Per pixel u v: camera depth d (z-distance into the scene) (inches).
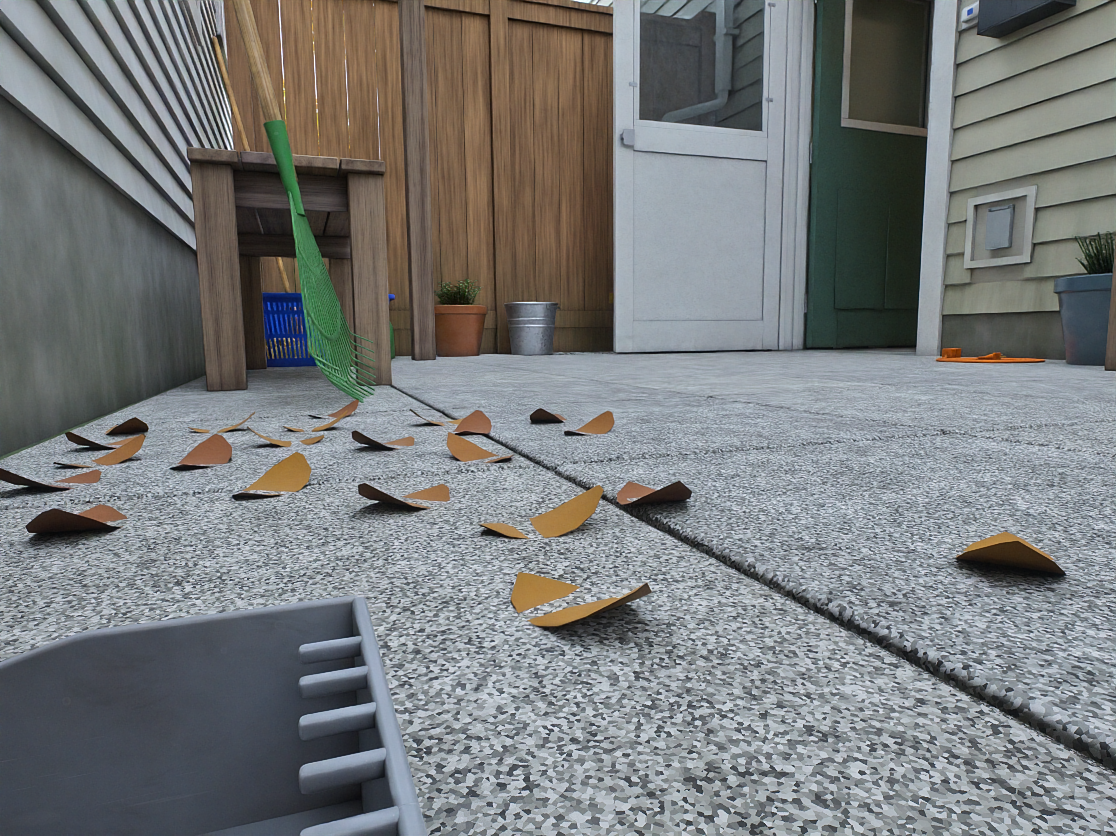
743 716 7.36
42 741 5.07
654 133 129.07
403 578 11.68
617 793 6.16
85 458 23.83
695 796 6.10
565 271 151.58
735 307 139.26
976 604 10.29
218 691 5.45
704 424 30.77
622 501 16.87
